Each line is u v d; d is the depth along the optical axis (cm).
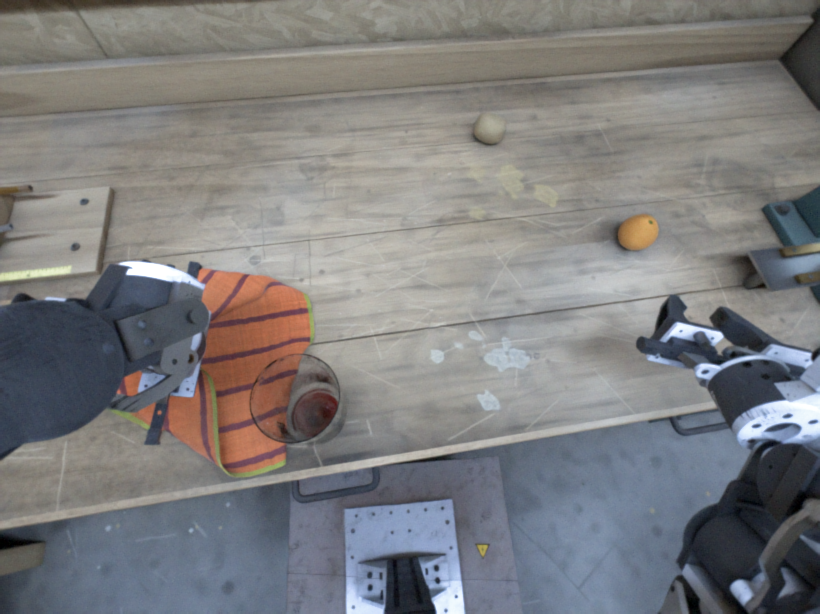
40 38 54.1
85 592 110.6
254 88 63.5
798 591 25.4
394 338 49.6
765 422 29.0
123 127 61.7
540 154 62.9
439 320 50.9
